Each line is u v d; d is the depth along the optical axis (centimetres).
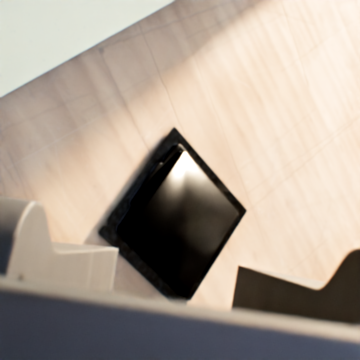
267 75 24.9
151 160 22.1
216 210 23.1
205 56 23.3
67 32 19.7
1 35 18.6
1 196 9.4
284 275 14.2
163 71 22.4
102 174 21.3
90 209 21.1
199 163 23.1
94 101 21.0
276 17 25.0
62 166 20.5
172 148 22.4
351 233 27.7
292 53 25.5
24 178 19.8
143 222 21.5
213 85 23.5
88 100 20.9
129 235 21.4
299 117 25.8
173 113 22.6
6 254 8.7
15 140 19.6
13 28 18.8
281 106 25.3
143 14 21.1
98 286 14.6
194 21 23.0
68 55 19.7
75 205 20.8
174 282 22.6
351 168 27.6
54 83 20.2
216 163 23.7
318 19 26.2
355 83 27.5
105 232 21.2
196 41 23.0
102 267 14.7
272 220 25.3
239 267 16.1
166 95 22.5
